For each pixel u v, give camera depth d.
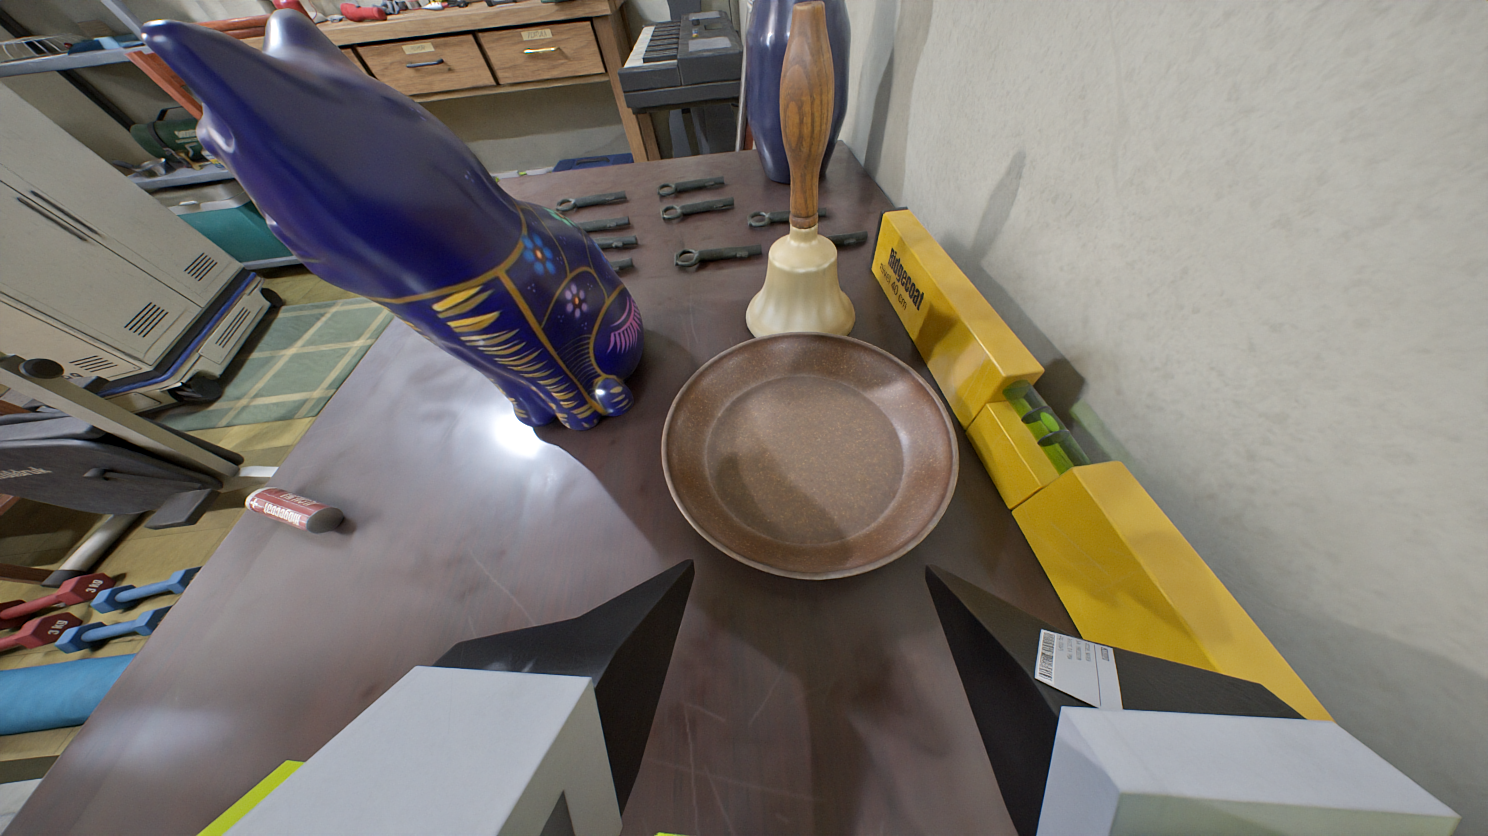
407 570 0.178
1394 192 0.094
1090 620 0.139
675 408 0.196
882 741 0.130
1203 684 0.061
